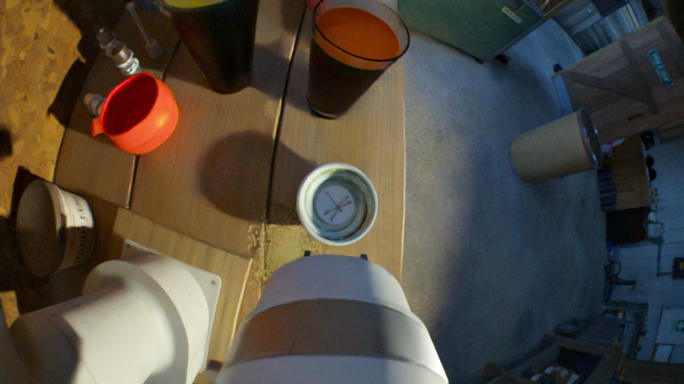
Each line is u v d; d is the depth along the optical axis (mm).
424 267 1206
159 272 160
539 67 2113
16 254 85
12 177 84
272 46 298
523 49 2051
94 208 196
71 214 145
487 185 1431
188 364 140
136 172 224
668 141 1262
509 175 1524
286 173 280
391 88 343
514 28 1158
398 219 314
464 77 1540
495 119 1571
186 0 117
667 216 1316
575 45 3559
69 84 167
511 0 937
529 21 1043
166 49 250
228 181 259
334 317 57
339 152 304
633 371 664
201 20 131
